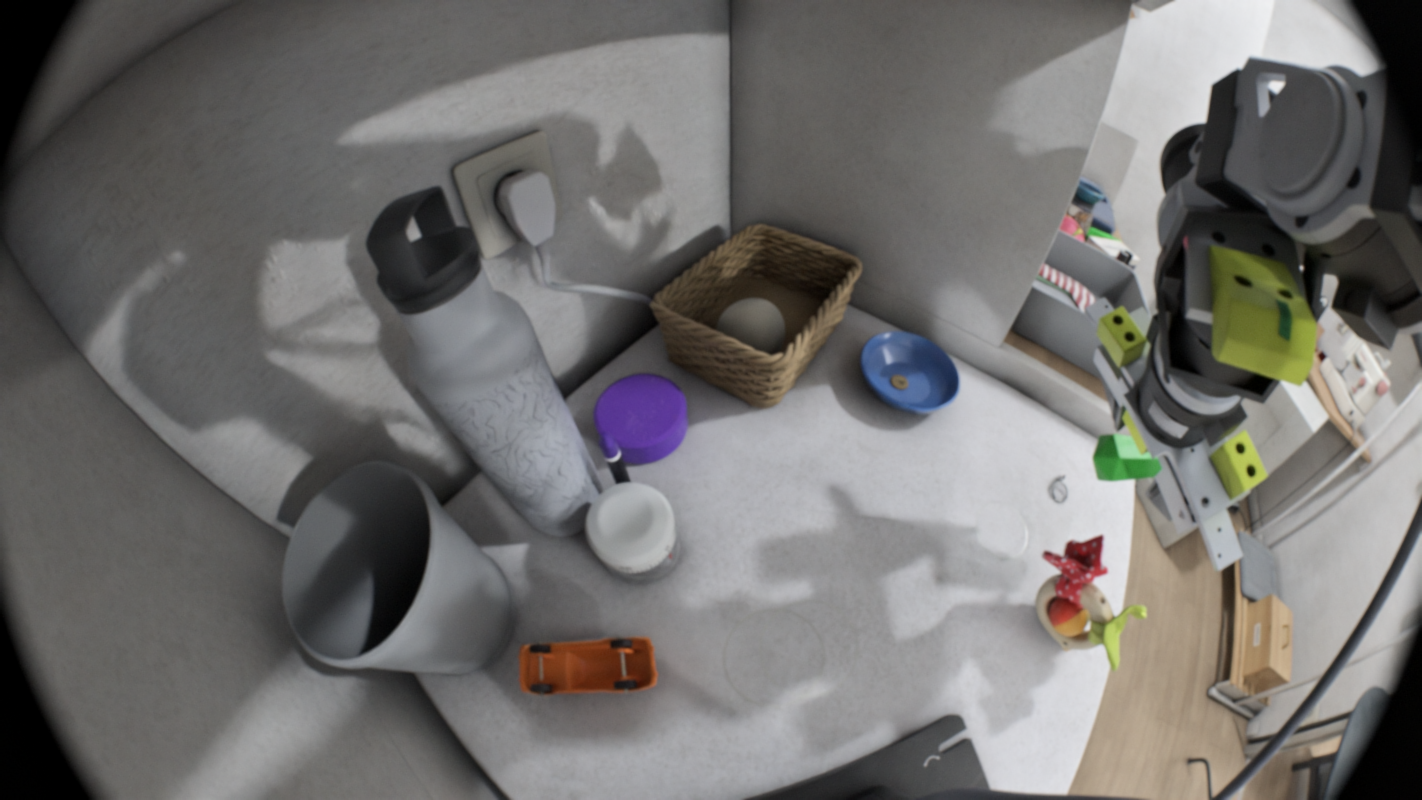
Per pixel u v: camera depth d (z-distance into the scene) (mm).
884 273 452
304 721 108
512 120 255
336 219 188
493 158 253
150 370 105
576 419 398
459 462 369
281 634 142
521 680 221
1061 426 372
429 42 174
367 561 228
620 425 356
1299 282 52
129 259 76
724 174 491
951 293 408
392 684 214
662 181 416
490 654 236
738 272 501
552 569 301
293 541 169
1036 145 258
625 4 261
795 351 346
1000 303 374
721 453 371
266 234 151
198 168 96
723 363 382
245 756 58
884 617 270
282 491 214
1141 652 746
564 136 299
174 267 105
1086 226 580
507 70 228
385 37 150
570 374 449
